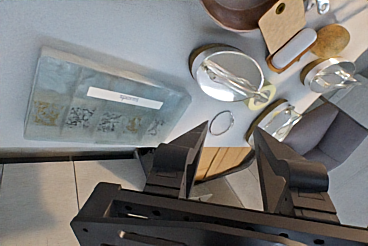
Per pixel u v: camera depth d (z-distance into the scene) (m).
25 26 0.173
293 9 0.239
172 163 0.119
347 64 0.385
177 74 0.273
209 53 0.239
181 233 0.083
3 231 1.001
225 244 0.082
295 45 0.273
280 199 0.119
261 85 0.316
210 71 0.232
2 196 1.104
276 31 0.253
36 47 0.187
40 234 1.059
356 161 2.509
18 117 0.225
